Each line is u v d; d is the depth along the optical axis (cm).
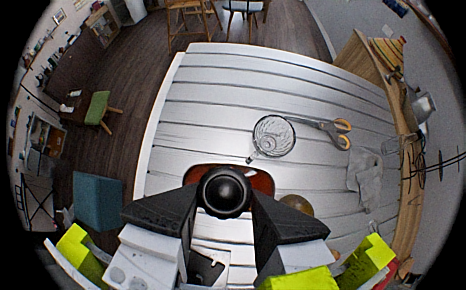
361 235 23.9
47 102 70.5
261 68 36.5
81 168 99.6
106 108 93.9
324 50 156.2
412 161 31.6
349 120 33.3
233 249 24.1
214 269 21.1
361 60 59.8
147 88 128.2
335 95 35.4
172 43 149.1
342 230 24.9
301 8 200.1
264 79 35.4
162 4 183.4
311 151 30.4
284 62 38.6
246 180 7.9
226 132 31.0
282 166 29.3
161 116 31.7
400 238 21.7
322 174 29.0
